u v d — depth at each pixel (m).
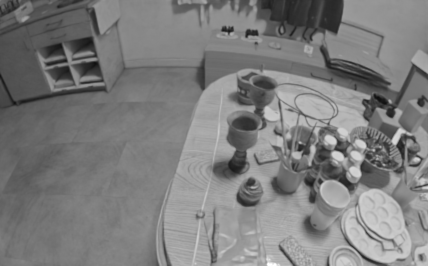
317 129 0.895
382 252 0.710
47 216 1.613
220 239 0.695
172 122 1.921
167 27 1.860
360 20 1.506
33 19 1.273
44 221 1.599
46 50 1.704
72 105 2.048
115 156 1.793
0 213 1.626
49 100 2.109
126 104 2.017
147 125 1.910
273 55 1.696
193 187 0.782
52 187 1.699
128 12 1.695
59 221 1.599
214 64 1.807
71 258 1.509
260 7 1.620
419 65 1.047
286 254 0.706
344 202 0.654
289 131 0.800
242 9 1.659
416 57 1.098
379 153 0.778
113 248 1.536
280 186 0.781
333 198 0.690
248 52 1.697
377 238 0.707
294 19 1.578
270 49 1.737
